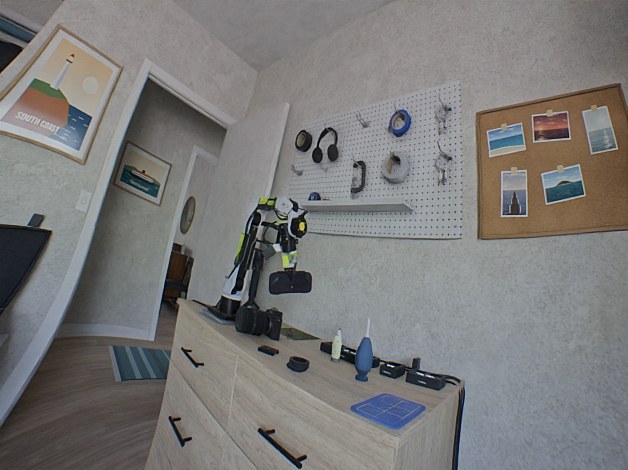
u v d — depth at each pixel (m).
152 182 2.833
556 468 0.583
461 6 1.447
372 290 1.183
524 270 0.843
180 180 3.150
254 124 2.110
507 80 1.136
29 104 1.220
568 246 0.774
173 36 2.073
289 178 1.832
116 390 1.524
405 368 0.924
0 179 1.134
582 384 0.610
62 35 1.361
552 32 1.059
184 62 2.146
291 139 1.977
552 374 0.662
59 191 1.305
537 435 0.626
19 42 1.908
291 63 2.398
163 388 1.742
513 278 0.858
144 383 1.704
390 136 1.408
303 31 2.213
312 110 1.945
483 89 1.198
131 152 2.663
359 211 1.358
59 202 1.299
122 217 2.507
